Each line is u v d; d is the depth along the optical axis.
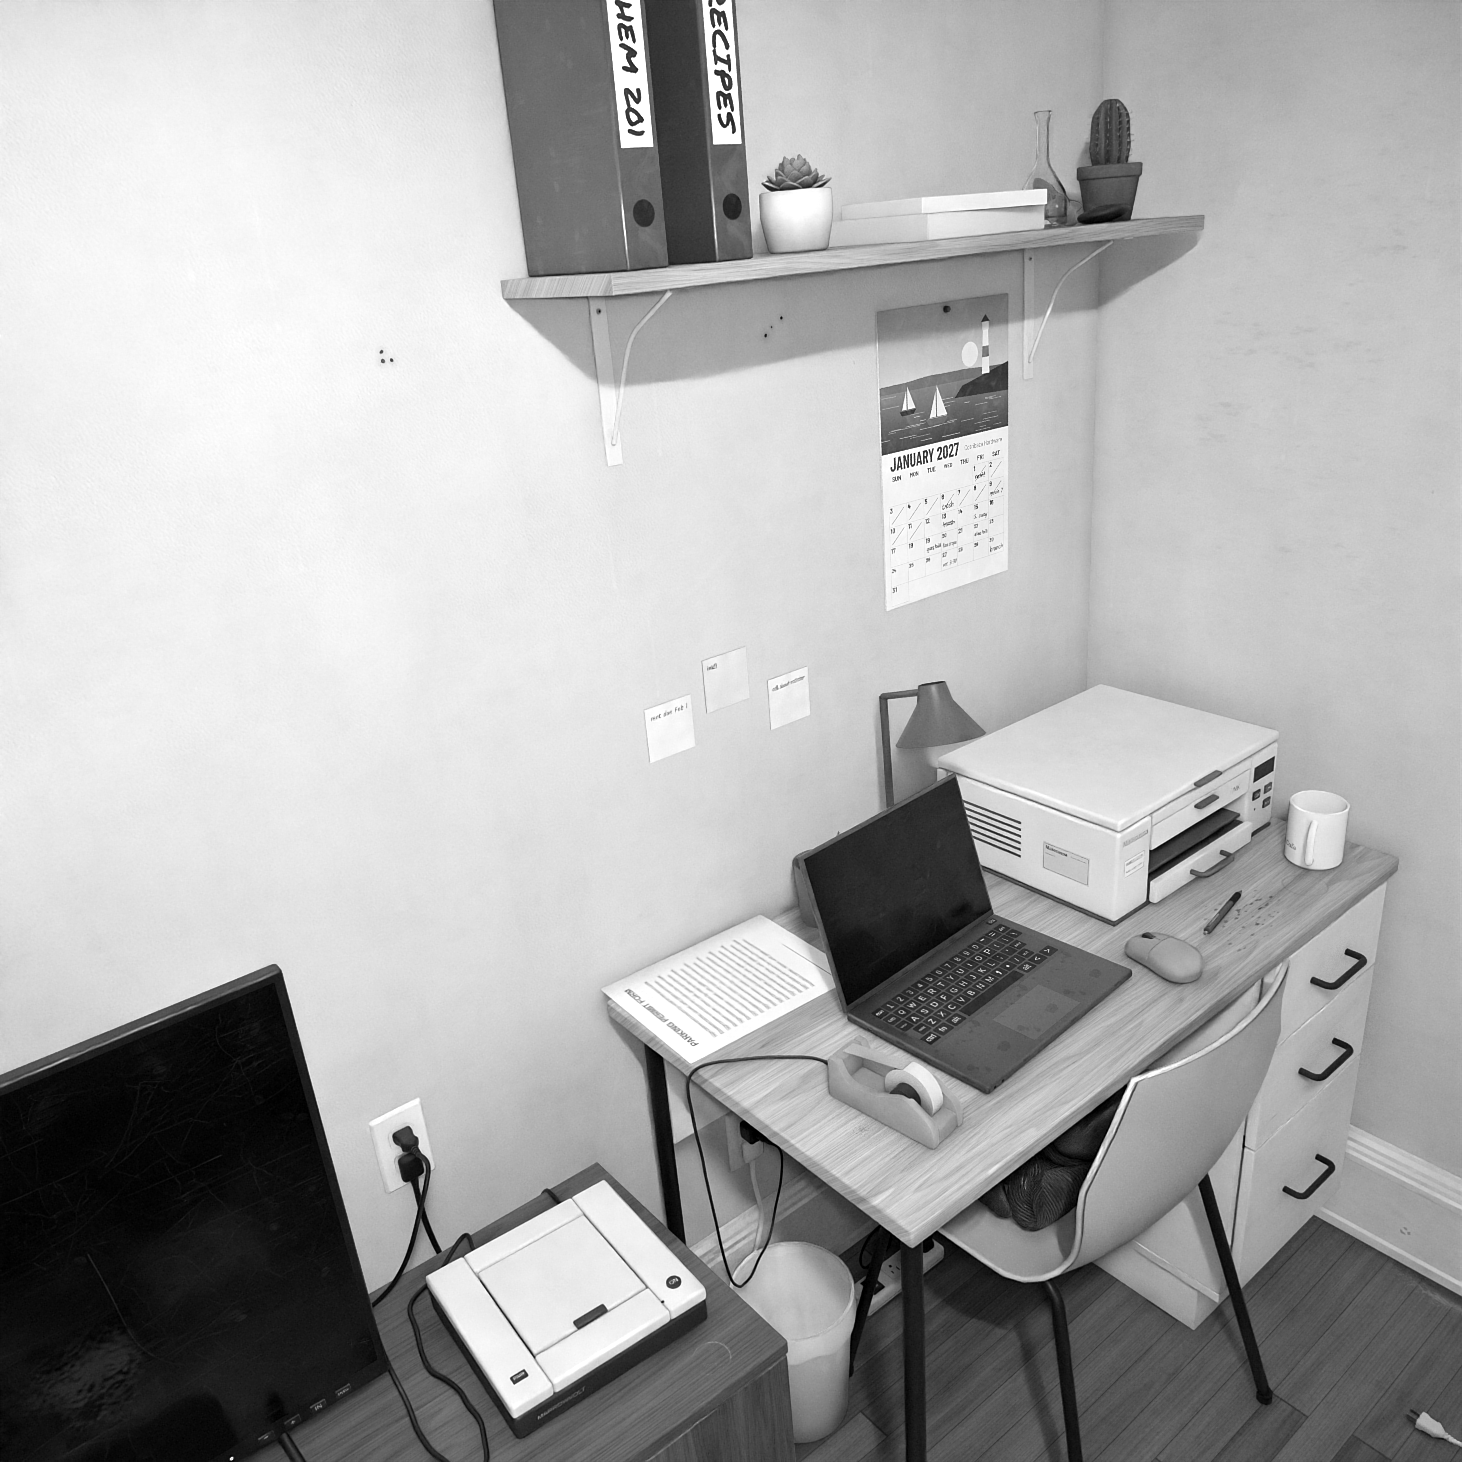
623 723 1.565
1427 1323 1.889
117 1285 1.077
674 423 1.497
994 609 1.980
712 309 1.490
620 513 1.481
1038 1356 1.903
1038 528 1.999
